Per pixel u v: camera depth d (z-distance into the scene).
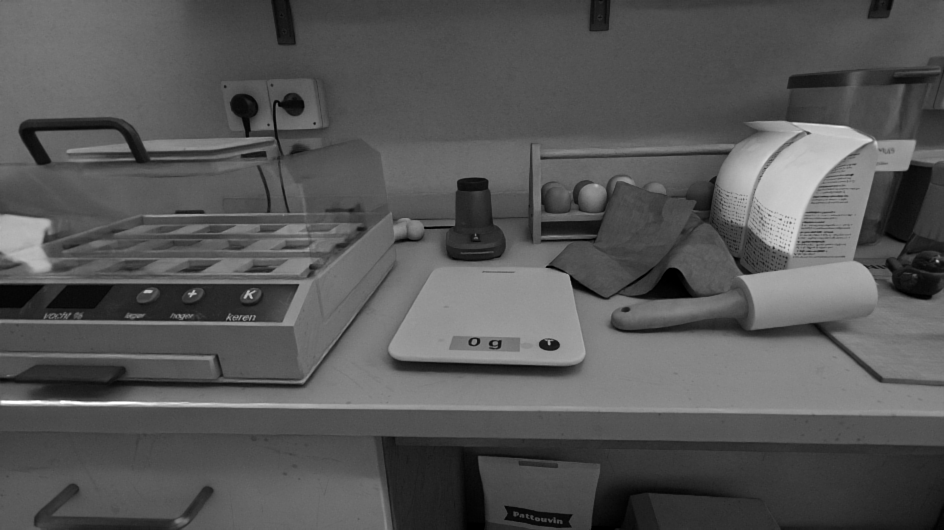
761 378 0.368
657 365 0.390
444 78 0.828
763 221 0.530
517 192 0.874
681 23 0.777
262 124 0.828
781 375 0.371
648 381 0.369
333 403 0.354
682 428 0.340
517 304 0.472
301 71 0.839
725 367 0.384
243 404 0.358
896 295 0.495
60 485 0.424
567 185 0.881
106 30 0.835
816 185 0.462
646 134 0.841
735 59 0.791
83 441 0.404
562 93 0.825
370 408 0.350
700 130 0.833
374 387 0.373
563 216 0.711
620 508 1.145
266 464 0.401
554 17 0.785
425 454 0.606
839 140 0.483
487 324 0.432
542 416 0.343
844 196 0.462
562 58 0.806
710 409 0.335
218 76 0.850
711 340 0.427
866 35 0.768
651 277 0.530
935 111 0.800
